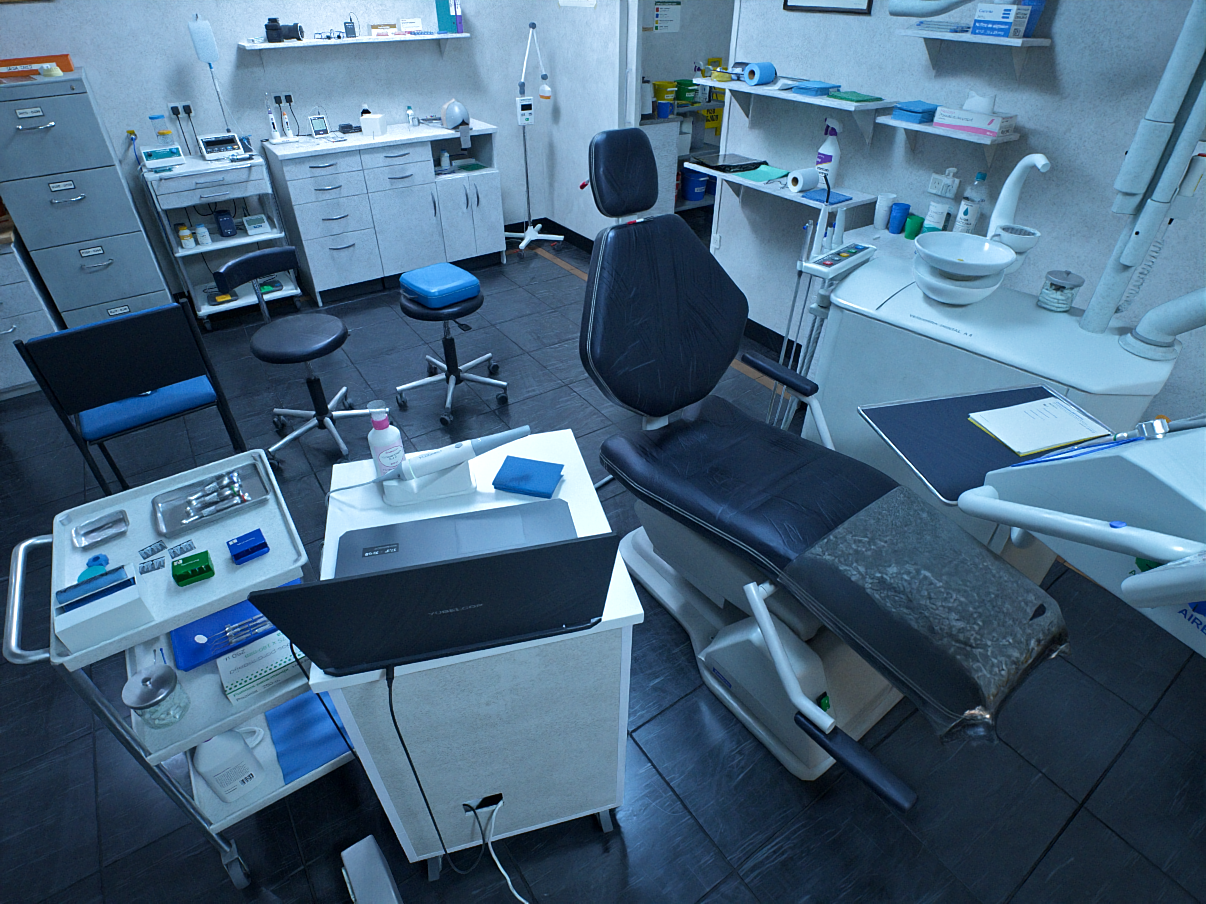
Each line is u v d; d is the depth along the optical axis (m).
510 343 3.424
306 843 1.428
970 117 2.047
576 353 3.336
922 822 1.471
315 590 0.665
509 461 1.252
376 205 3.683
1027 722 1.673
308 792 1.521
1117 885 1.351
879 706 1.676
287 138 3.492
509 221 4.741
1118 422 1.457
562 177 4.511
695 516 1.593
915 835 1.449
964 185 2.285
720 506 1.568
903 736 1.647
